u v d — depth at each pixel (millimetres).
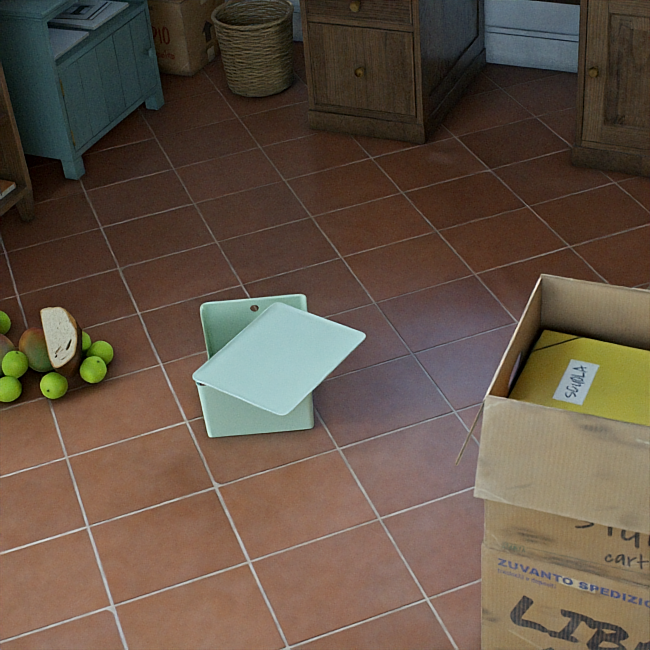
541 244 3452
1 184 3702
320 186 3813
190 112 4306
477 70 4347
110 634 2434
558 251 3417
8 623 2476
